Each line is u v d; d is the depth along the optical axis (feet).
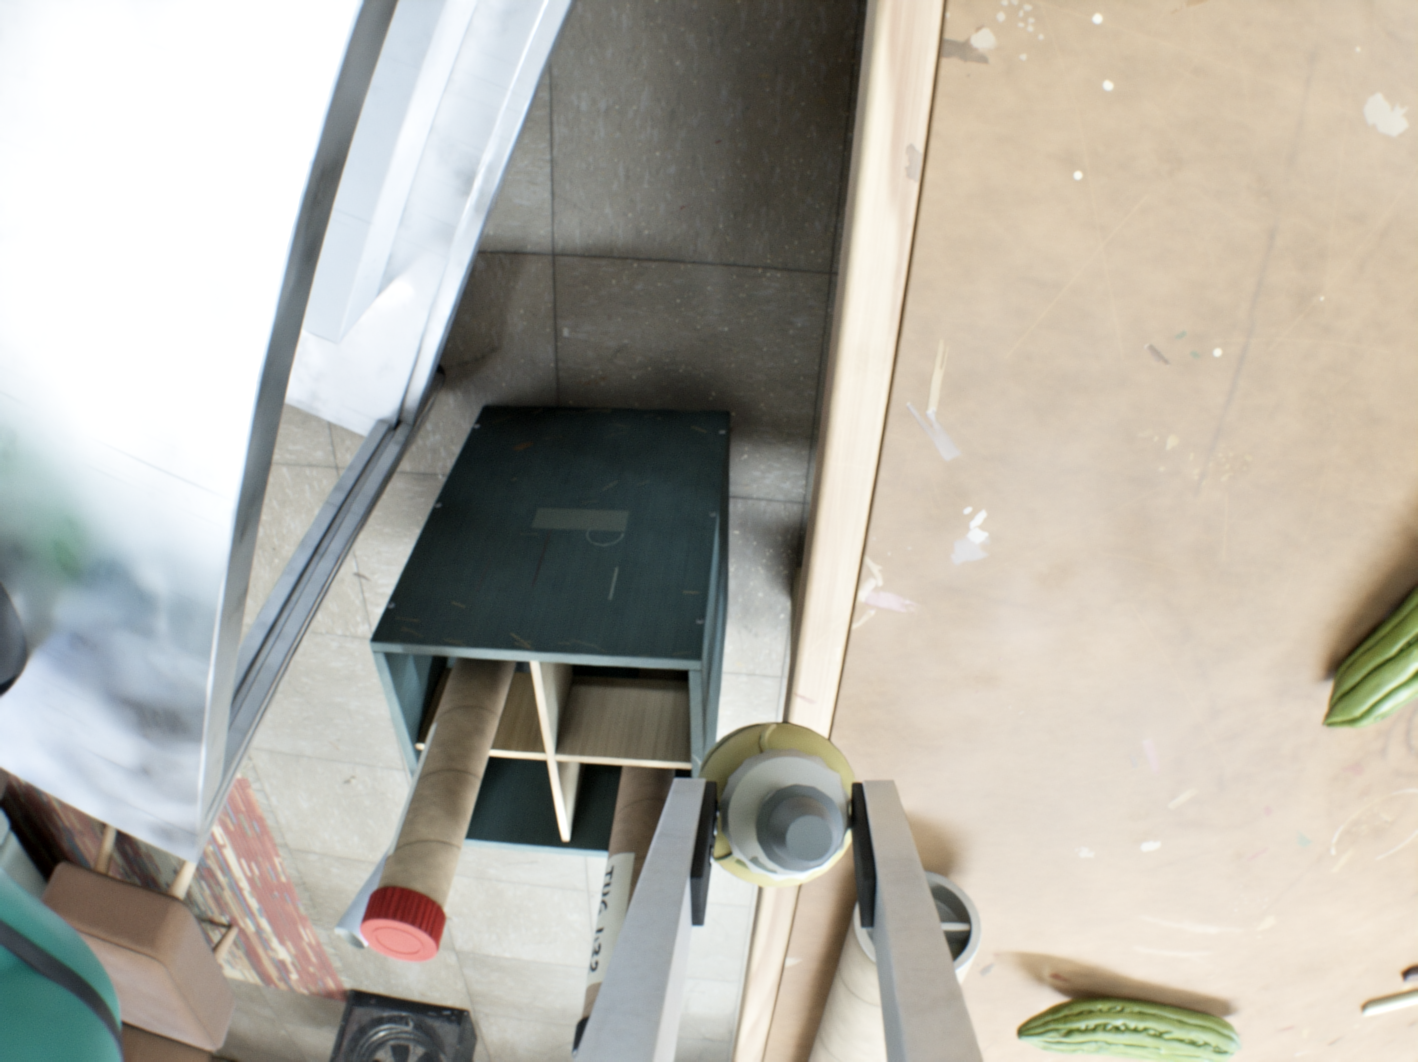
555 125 3.248
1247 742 1.293
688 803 0.550
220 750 2.065
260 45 1.039
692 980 6.602
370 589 4.590
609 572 3.110
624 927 0.428
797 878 0.549
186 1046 8.691
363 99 1.236
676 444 3.696
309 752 5.386
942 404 1.014
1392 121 0.771
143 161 1.129
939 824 1.428
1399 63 0.732
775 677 4.746
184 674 1.720
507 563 3.146
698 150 3.278
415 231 3.003
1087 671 1.225
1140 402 0.992
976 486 1.071
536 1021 7.225
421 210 2.959
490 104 2.747
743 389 3.831
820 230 3.424
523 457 3.633
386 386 3.353
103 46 1.025
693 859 0.497
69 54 1.027
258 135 1.111
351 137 1.269
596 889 5.967
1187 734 1.287
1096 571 1.129
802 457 3.999
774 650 4.641
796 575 4.284
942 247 0.912
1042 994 1.742
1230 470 1.032
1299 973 1.713
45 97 1.062
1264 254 0.879
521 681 3.404
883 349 0.981
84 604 1.634
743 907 5.977
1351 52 0.738
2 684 1.732
